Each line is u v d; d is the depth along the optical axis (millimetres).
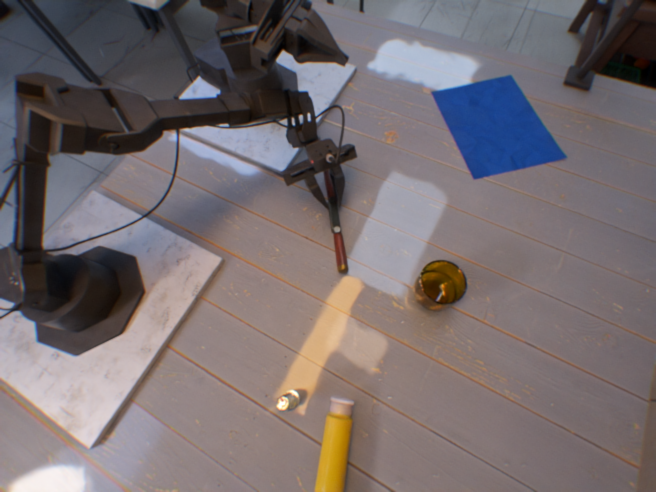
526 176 667
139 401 537
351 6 2258
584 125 711
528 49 1978
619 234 604
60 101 330
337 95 779
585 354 525
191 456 500
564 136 702
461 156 697
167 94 2012
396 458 483
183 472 492
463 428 493
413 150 711
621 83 753
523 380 515
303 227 650
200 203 689
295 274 611
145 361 547
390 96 781
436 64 816
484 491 461
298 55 445
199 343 570
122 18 2365
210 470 491
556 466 467
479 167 682
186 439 510
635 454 467
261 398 528
